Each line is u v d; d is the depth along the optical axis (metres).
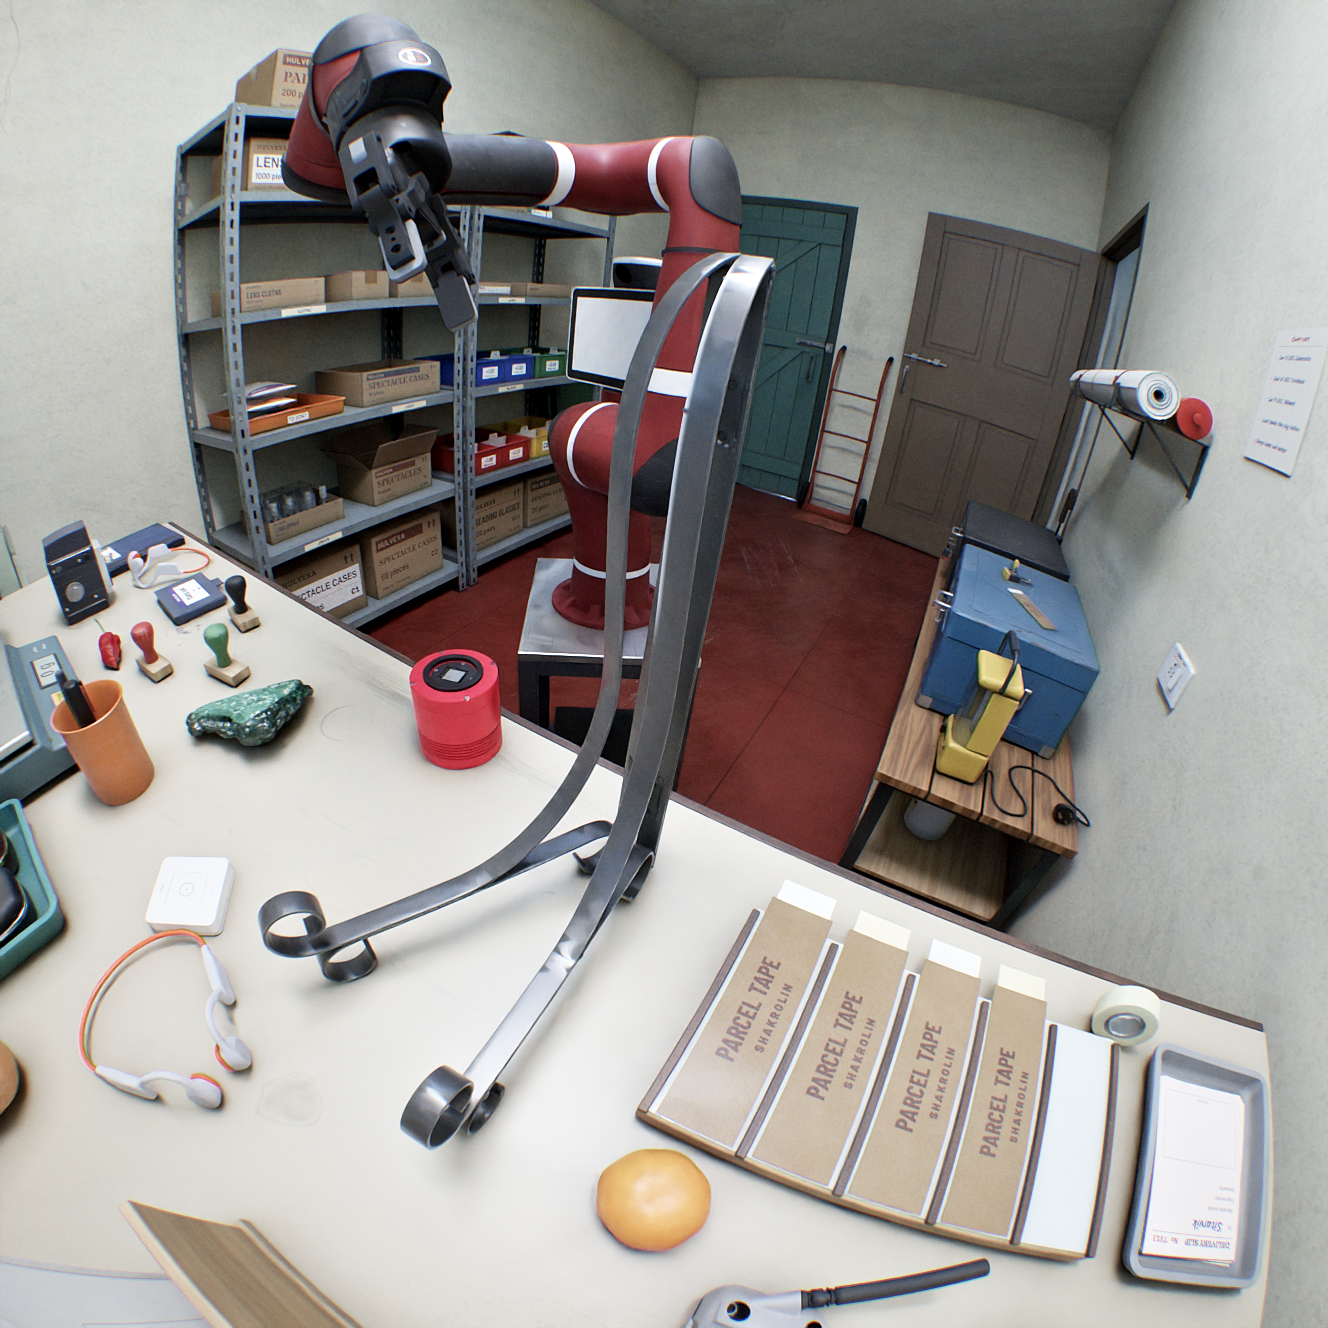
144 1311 0.068
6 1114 0.155
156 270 1.128
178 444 1.480
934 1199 0.216
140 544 0.804
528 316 2.674
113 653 0.543
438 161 0.286
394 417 2.224
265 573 1.696
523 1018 0.289
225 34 0.790
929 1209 0.212
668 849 0.464
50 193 0.697
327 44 0.238
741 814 1.582
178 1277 0.089
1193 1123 0.227
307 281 1.346
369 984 0.331
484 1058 0.265
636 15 1.887
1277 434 0.562
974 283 2.576
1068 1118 0.247
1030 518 2.980
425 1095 0.207
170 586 0.694
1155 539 1.085
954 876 1.287
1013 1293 0.168
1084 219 2.162
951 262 2.592
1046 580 1.446
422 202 0.266
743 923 0.410
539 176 0.516
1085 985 0.355
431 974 0.347
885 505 3.528
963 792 1.088
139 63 0.650
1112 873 0.817
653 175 0.539
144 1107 0.211
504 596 2.448
